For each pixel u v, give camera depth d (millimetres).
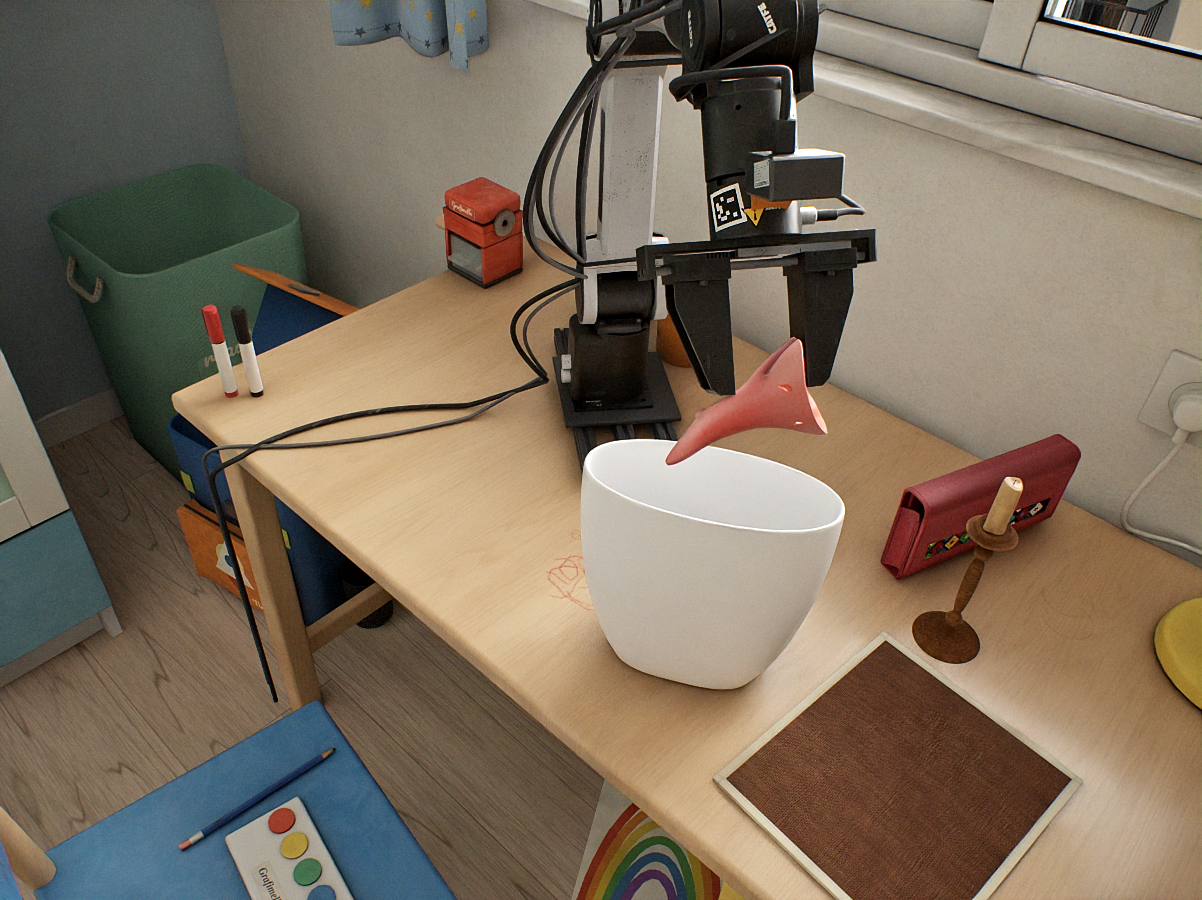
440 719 1494
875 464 1040
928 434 1084
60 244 1656
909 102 940
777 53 564
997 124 904
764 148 559
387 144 1610
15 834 877
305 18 1606
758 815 715
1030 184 913
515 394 1109
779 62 570
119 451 1943
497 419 1072
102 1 1641
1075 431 997
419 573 891
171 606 1643
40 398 1890
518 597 874
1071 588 911
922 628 857
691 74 527
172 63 1777
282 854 951
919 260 1030
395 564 898
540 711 787
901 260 1045
